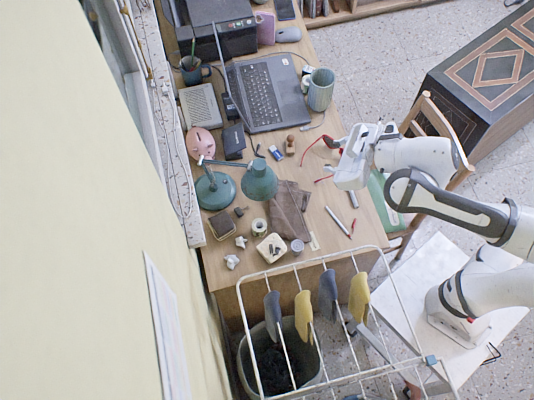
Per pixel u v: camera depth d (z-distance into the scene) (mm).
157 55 1586
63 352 286
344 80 2775
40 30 401
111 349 383
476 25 2943
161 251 781
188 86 1817
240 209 1598
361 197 1625
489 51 2098
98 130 526
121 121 695
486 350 1573
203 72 1862
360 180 1178
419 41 2894
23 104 318
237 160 1691
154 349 549
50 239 307
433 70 2057
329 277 1320
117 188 551
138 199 676
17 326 237
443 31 2925
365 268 1729
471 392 2052
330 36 2918
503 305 1245
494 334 1595
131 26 1348
